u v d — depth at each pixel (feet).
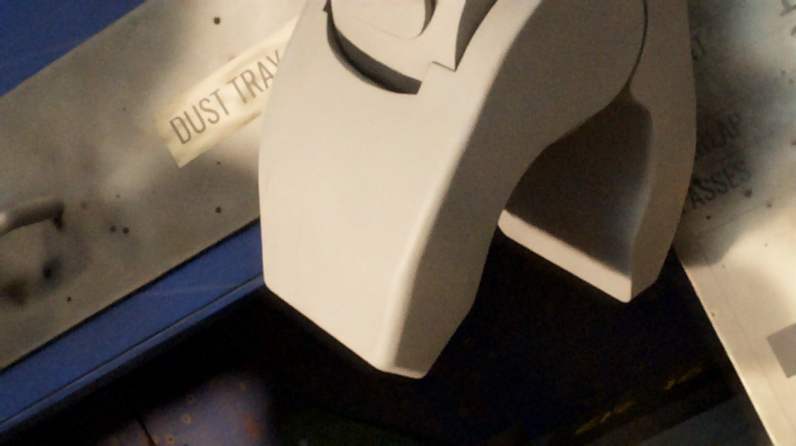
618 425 2.134
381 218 1.226
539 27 1.174
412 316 1.240
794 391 1.454
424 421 3.375
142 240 1.779
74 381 1.849
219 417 3.512
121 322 1.815
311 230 1.308
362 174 1.247
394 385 3.381
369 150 1.244
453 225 1.204
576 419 2.352
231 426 3.507
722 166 1.498
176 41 1.728
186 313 1.789
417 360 1.277
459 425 3.354
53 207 1.775
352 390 3.411
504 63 1.165
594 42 1.220
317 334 3.413
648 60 1.270
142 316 1.806
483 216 1.219
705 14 1.516
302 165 1.312
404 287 1.218
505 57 1.164
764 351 1.468
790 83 1.478
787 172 1.473
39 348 1.851
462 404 3.344
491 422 3.332
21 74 1.800
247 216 1.738
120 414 3.582
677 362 3.199
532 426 3.308
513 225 1.551
